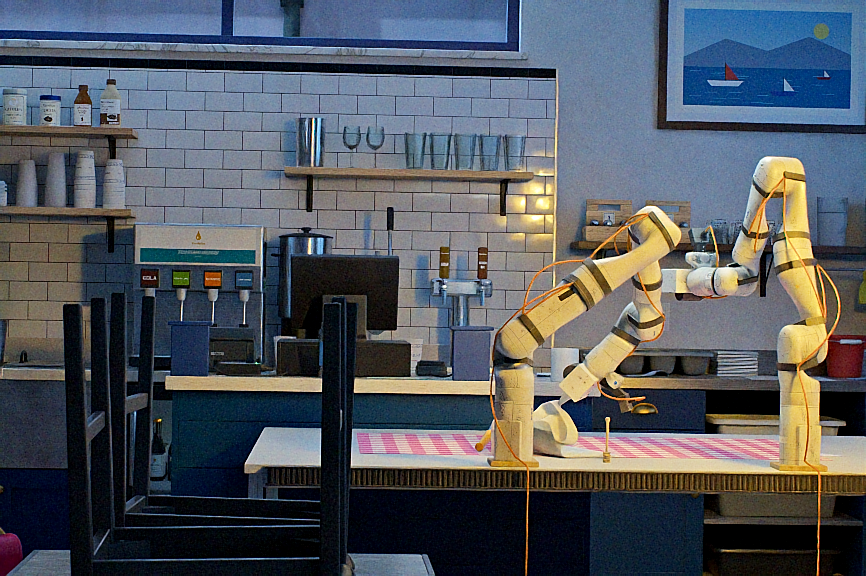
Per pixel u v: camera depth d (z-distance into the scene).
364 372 6.398
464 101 8.563
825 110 8.628
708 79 8.602
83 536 2.906
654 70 8.604
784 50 8.619
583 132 8.589
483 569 6.292
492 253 8.570
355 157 8.540
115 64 8.489
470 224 8.565
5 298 8.466
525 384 4.919
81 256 8.482
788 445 4.955
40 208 8.228
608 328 8.595
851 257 8.648
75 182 8.325
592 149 8.591
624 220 8.425
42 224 8.474
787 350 4.957
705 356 8.273
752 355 8.412
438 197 8.558
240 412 6.254
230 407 6.252
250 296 8.117
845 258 8.646
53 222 8.476
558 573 6.304
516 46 8.637
